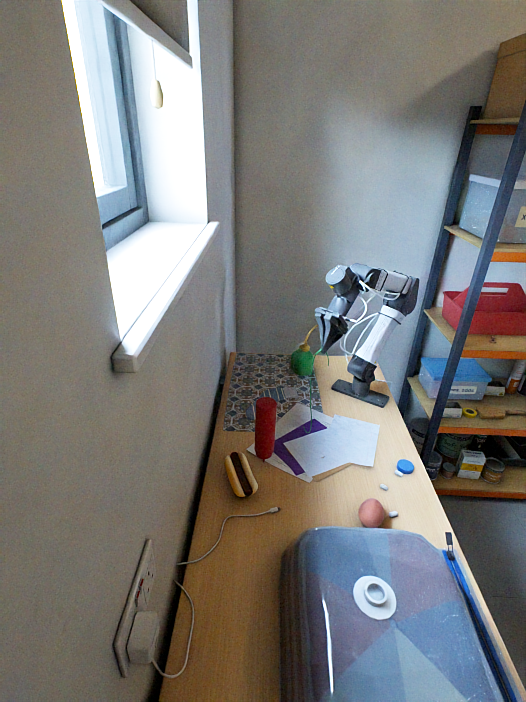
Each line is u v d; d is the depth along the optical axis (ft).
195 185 3.452
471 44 5.181
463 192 6.024
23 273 0.955
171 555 2.650
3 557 0.925
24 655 1.027
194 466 3.395
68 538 1.228
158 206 3.546
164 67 3.057
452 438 7.373
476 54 5.228
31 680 1.065
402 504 3.335
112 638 1.637
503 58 4.994
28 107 0.958
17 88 0.917
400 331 7.169
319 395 4.678
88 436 1.335
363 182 5.995
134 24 1.770
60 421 1.150
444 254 6.479
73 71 1.163
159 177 3.431
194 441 3.350
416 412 8.027
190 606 2.587
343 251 6.503
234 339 6.955
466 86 5.394
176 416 2.637
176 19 2.535
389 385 7.735
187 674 2.272
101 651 1.529
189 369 3.019
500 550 6.255
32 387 1.008
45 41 1.022
